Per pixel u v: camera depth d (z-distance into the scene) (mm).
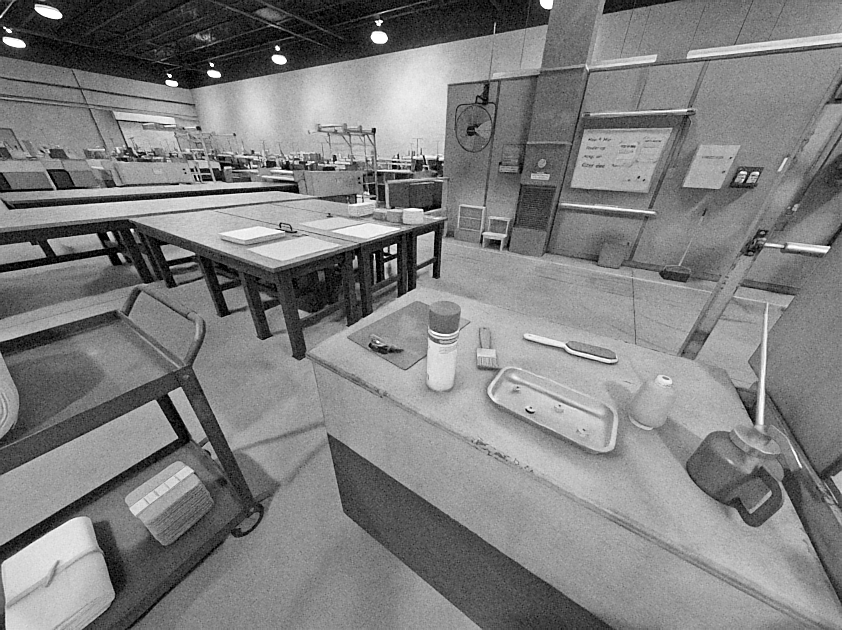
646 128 3641
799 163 861
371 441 767
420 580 1038
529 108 4227
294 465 1408
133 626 916
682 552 387
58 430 584
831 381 533
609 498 443
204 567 1052
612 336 2562
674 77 3361
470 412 587
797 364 623
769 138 3168
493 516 604
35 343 869
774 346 710
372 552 1107
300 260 1863
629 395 644
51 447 583
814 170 3092
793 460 360
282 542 1127
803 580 361
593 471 482
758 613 374
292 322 1987
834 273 605
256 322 2283
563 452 512
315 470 1389
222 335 2390
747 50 3573
